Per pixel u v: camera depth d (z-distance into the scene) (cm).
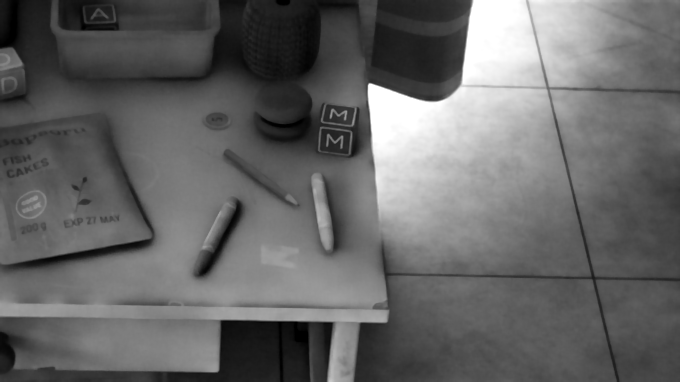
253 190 146.6
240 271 138.5
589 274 209.6
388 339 198.2
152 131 151.9
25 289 135.0
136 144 150.3
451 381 193.7
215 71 159.7
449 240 212.6
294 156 150.7
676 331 202.9
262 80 159.1
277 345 196.1
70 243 138.3
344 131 149.1
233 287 137.0
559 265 210.5
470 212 217.2
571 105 236.8
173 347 140.6
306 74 160.4
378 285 138.4
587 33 251.1
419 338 198.7
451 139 228.7
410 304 203.1
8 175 141.9
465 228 214.7
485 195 220.1
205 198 145.3
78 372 156.9
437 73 201.1
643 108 237.5
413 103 234.4
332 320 136.9
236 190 146.4
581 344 199.9
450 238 213.0
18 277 136.0
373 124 230.0
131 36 153.2
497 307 203.8
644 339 201.4
